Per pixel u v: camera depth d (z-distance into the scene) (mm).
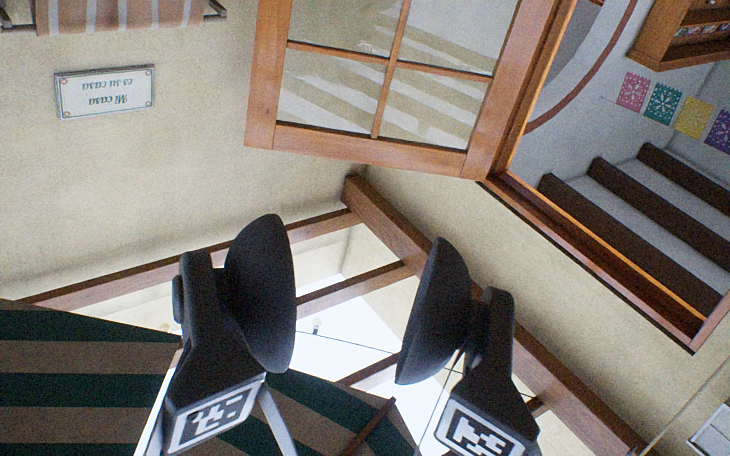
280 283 141
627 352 2163
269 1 1981
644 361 2119
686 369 2005
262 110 2215
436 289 147
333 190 3047
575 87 3856
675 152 5356
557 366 2315
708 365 1944
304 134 2283
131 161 2261
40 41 1830
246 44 2257
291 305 141
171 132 2290
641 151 5071
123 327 1494
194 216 2604
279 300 141
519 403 133
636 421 2201
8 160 1985
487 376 137
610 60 3917
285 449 128
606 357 2237
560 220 2330
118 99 2075
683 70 4665
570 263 2263
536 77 2274
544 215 2357
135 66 2049
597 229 4060
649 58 3890
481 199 2533
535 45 2113
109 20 1824
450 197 2672
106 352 1456
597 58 3813
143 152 2269
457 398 133
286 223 2984
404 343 181
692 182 4807
